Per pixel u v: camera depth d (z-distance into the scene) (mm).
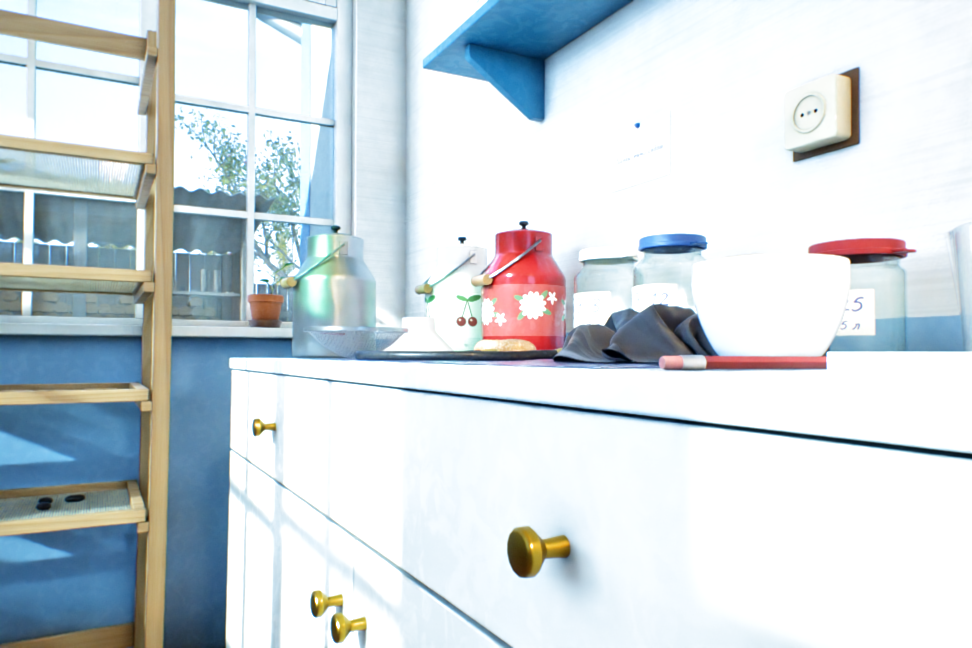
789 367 387
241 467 1268
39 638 1596
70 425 1736
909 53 816
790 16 956
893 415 230
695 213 1098
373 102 2110
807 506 261
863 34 865
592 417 374
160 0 1392
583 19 1304
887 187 834
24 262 1752
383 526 642
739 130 1026
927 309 791
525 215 1537
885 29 842
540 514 416
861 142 863
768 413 272
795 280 434
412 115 2111
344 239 1315
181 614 1835
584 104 1357
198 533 1858
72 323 1778
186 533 1845
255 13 2020
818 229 911
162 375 1372
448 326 1404
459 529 508
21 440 1691
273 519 1034
